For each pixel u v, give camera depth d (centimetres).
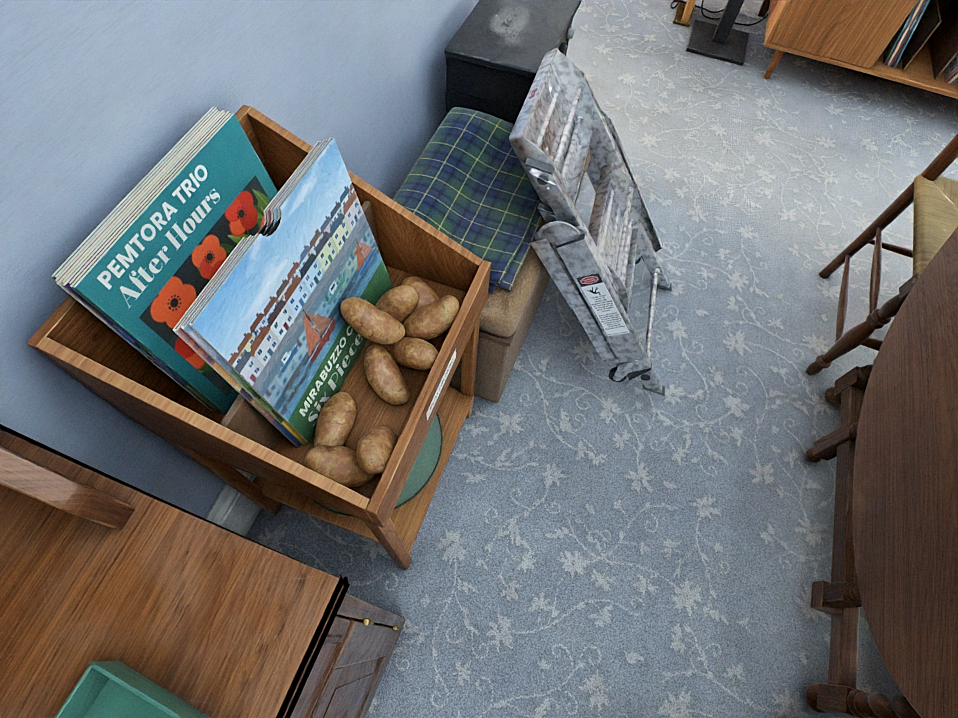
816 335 160.4
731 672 116.2
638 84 217.4
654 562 127.2
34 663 39.6
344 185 72.5
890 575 91.5
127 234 59.6
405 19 121.5
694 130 204.6
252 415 69.6
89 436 73.2
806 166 197.3
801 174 195.0
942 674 74.4
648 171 192.3
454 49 131.7
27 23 48.5
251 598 42.6
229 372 61.1
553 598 122.6
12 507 45.2
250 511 125.0
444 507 131.9
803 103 216.1
